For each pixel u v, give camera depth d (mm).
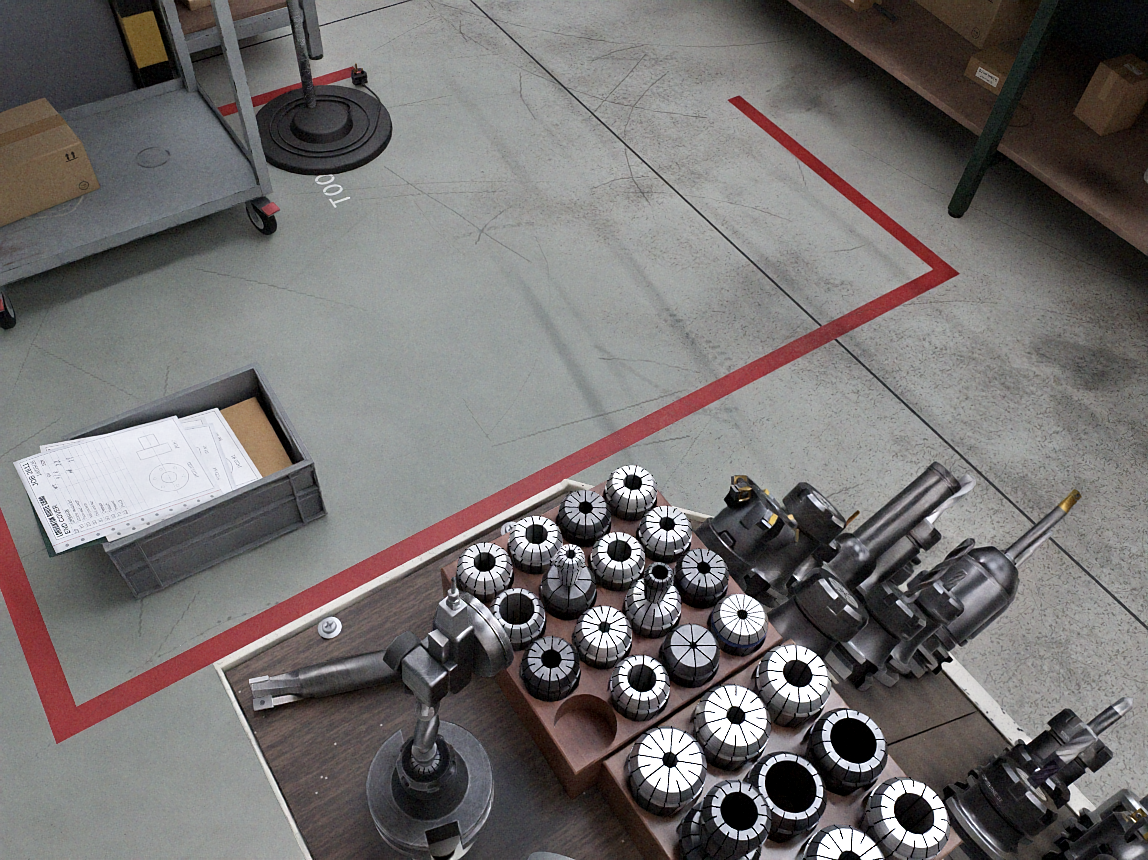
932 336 2481
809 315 2504
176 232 2575
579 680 567
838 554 928
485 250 2592
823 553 847
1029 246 2707
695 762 505
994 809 657
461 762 495
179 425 1997
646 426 2261
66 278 2455
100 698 1814
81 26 2661
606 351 2396
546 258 2585
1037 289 2604
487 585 571
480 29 3227
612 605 584
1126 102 2585
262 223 2536
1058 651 1968
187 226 2591
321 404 2254
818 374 2385
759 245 2656
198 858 1657
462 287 2505
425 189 2728
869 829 503
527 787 560
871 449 2254
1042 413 2344
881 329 2487
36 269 2265
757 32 3298
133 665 1856
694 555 587
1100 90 2614
